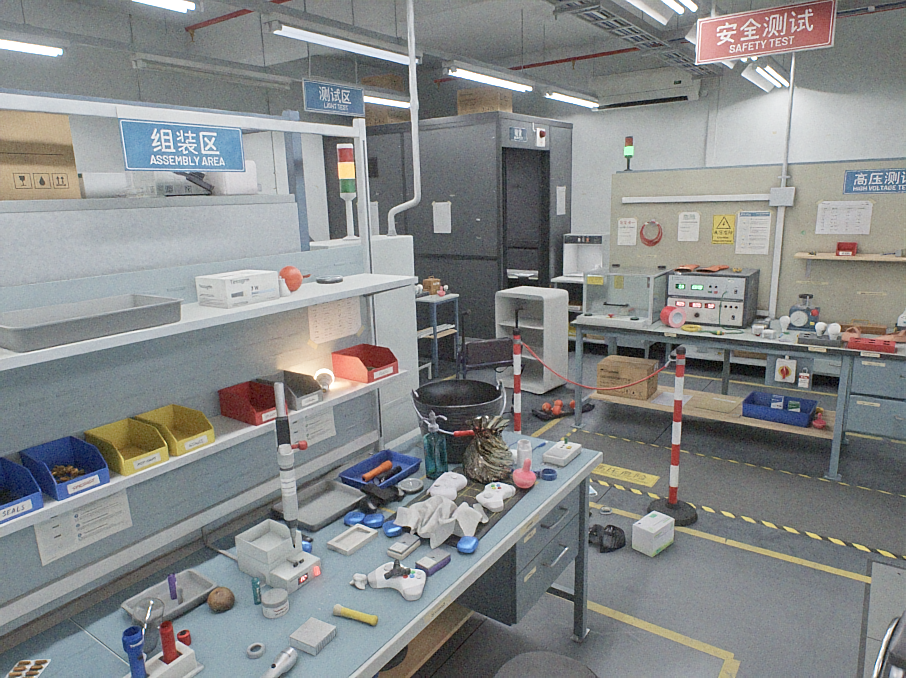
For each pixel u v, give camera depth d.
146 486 1.615
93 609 1.487
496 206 5.831
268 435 1.924
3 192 1.491
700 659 2.319
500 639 2.457
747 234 4.336
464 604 2.096
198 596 1.475
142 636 1.184
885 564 2.857
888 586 2.700
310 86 4.147
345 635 1.371
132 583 1.589
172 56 4.077
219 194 1.970
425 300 5.875
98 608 1.490
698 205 4.485
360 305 2.199
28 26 3.398
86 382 1.464
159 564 1.669
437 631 2.221
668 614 2.570
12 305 1.324
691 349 6.162
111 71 5.048
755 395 4.388
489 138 5.729
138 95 5.244
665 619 2.540
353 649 1.328
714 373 5.858
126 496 1.571
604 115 6.655
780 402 4.167
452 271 6.276
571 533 2.278
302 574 1.546
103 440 1.407
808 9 2.722
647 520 3.054
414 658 2.095
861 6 3.655
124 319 1.295
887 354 3.396
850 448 4.114
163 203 1.683
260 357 1.868
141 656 1.185
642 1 2.873
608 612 2.592
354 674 1.262
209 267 1.696
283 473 1.499
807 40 2.747
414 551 1.686
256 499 1.888
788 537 3.101
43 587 1.420
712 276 4.125
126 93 5.162
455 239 6.175
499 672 1.636
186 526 1.701
